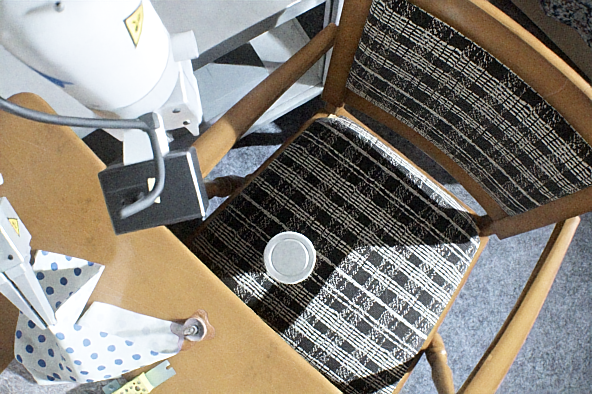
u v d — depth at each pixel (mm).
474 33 629
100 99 278
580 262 1393
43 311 526
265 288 934
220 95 1204
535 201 764
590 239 1402
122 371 623
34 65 223
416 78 743
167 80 315
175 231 1410
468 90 695
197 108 393
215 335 649
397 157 985
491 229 944
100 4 207
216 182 932
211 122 1299
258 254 941
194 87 401
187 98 352
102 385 638
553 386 1343
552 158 671
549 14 1219
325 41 779
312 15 1497
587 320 1369
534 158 697
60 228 668
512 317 717
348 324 923
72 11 201
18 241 488
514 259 1396
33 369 634
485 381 699
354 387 917
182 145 1291
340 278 937
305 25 1492
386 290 933
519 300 728
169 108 351
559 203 736
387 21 683
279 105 1316
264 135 1446
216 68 1213
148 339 647
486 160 781
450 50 660
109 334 591
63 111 742
